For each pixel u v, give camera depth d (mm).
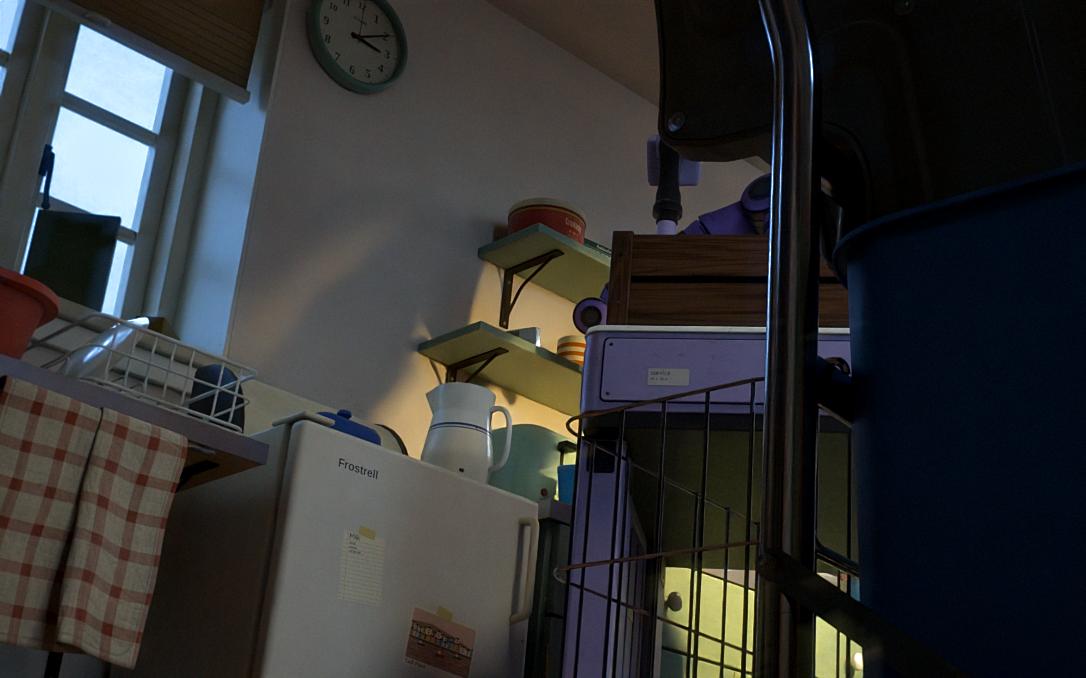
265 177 2964
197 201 3102
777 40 677
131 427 2075
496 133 3443
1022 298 578
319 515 2271
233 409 2298
